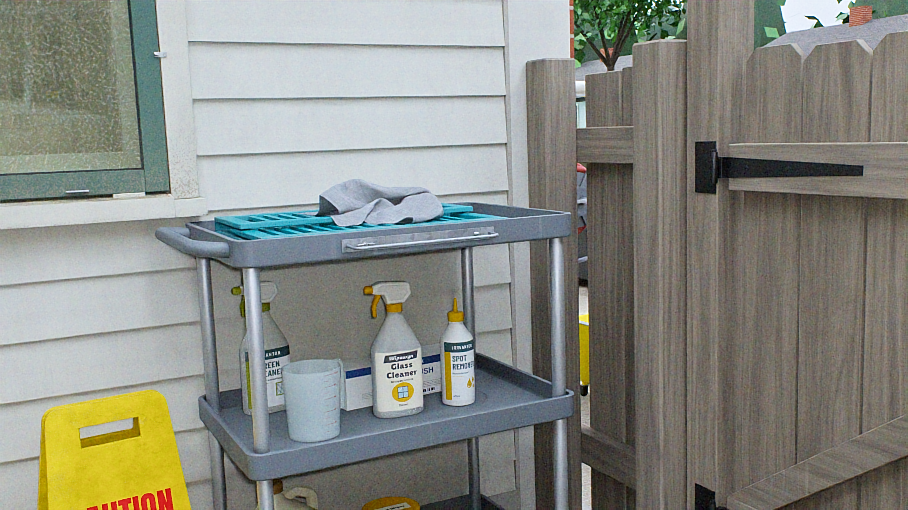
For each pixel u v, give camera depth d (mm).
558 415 1803
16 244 1743
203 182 1890
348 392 1875
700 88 1758
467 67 2144
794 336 1675
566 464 1847
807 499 1684
